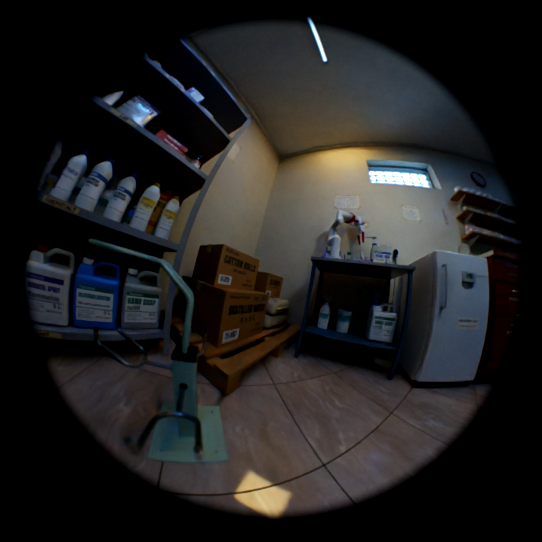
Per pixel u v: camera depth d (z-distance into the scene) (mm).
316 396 419
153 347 462
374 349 881
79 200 138
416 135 726
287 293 1429
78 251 267
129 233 320
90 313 200
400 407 250
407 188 962
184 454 91
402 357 575
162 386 278
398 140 960
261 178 1673
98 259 382
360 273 977
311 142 1583
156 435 103
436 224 763
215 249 718
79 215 142
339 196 1370
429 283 486
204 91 404
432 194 789
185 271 954
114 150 241
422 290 552
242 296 679
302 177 1696
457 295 326
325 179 1508
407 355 527
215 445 147
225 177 1151
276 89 812
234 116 657
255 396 391
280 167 1976
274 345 718
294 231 1559
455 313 315
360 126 1048
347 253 1097
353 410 310
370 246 1114
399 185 1015
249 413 297
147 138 259
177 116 387
